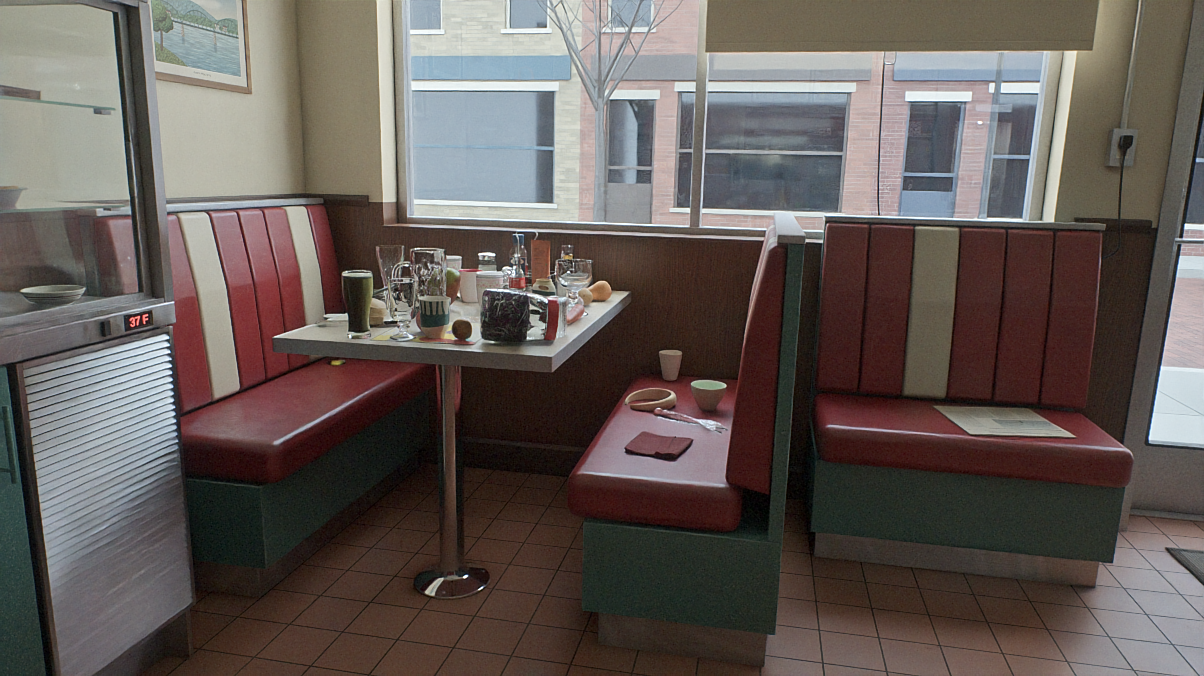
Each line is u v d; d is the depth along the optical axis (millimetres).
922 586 2400
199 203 2478
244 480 2174
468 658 1992
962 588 2394
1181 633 2181
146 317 1709
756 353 1822
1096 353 2733
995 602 2319
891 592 2361
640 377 2923
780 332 1809
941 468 2353
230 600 2230
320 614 2172
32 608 1491
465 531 2692
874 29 2620
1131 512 2977
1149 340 2681
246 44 2755
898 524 2456
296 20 3062
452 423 2234
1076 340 2582
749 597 1936
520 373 3163
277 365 2770
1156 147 2580
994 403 2759
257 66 2850
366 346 1981
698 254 2935
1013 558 2447
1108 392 2750
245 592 2253
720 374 3005
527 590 2322
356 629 2105
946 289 2644
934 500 2421
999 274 2613
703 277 2947
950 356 2674
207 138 2620
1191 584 2452
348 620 2146
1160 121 2564
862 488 2457
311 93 3109
